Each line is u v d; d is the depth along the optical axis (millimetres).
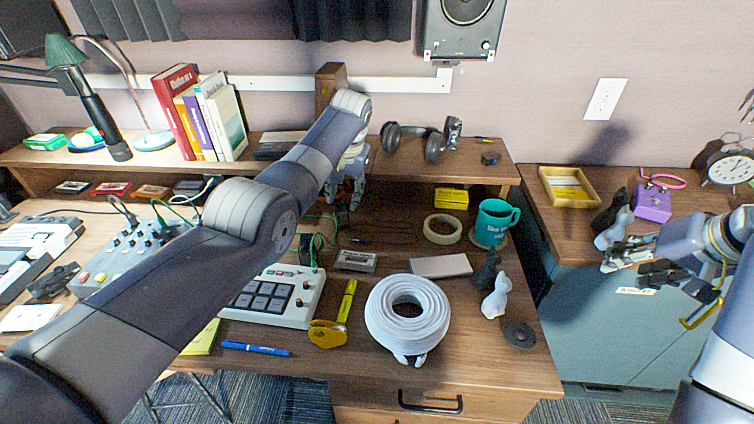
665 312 838
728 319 354
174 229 864
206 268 302
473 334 672
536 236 899
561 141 1017
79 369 212
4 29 759
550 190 909
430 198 1027
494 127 1008
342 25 854
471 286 765
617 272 763
